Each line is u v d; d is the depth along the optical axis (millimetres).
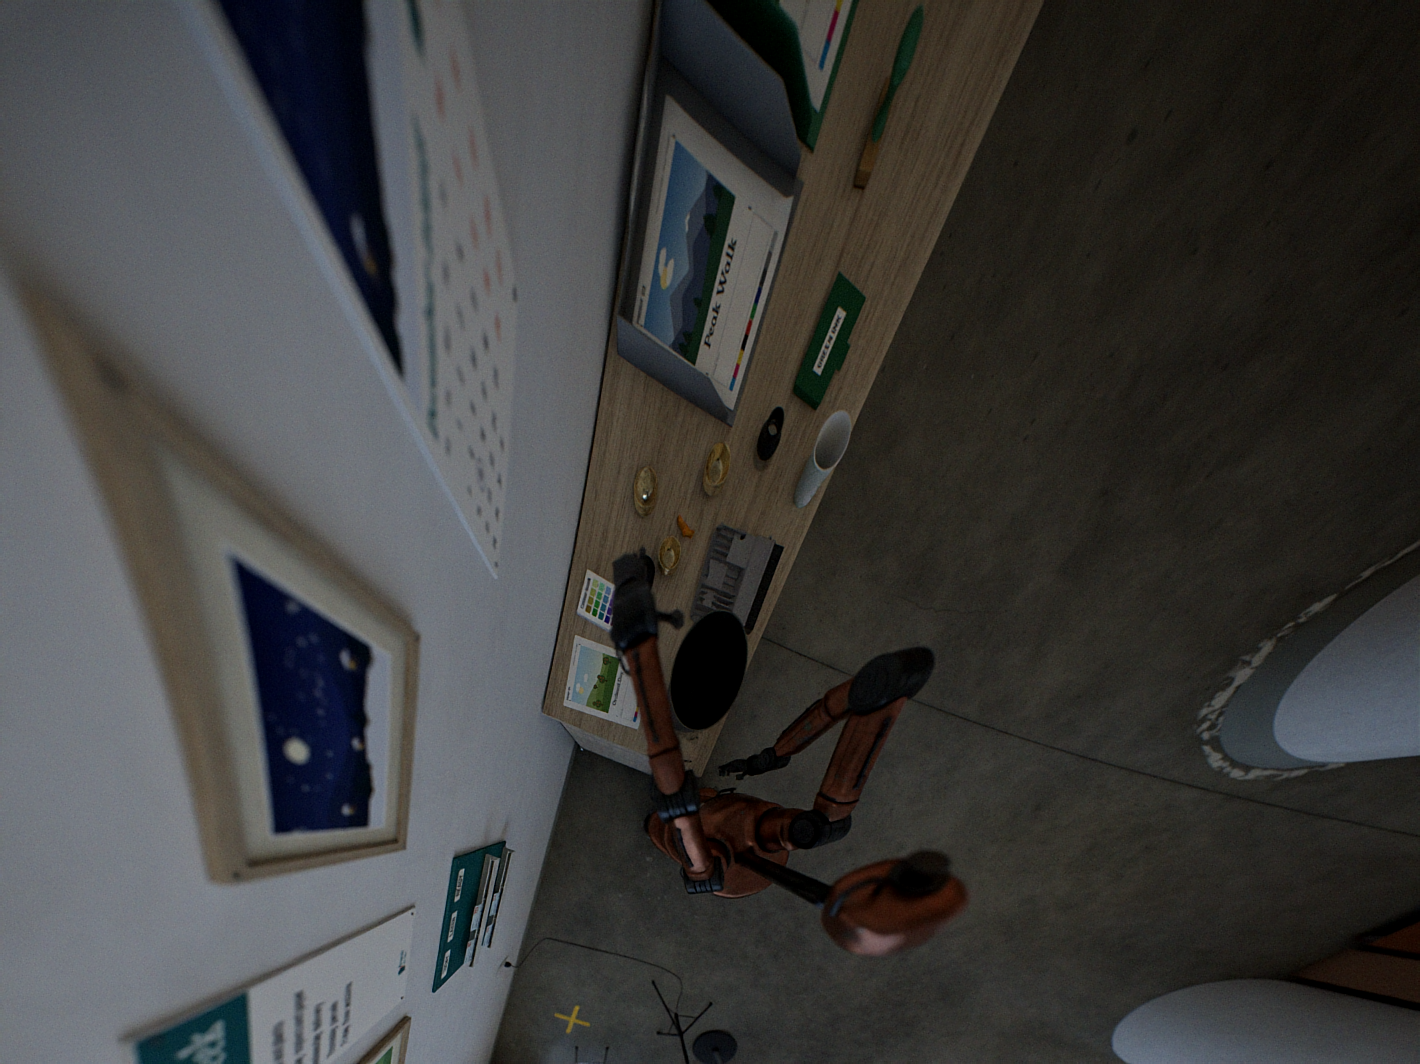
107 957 313
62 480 243
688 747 1154
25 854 263
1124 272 1427
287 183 311
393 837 581
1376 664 1635
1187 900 2227
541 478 724
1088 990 2486
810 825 818
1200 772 1967
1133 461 1562
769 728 1884
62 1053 317
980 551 1629
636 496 915
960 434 1515
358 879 546
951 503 1576
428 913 819
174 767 306
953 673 1787
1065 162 1363
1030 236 1394
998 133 1343
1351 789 2005
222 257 289
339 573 368
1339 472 1609
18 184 231
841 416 821
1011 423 1512
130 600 268
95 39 250
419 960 859
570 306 695
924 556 1629
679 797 620
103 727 271
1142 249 1417
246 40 292
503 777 998
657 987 2594
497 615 697
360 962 613
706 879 846
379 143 364
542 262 599
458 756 715
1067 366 1478
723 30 743
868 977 2505
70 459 244
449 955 1023
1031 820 2056
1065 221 1391
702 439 901
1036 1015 2583
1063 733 1890
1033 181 1367
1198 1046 2335
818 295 841
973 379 1474
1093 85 1334
